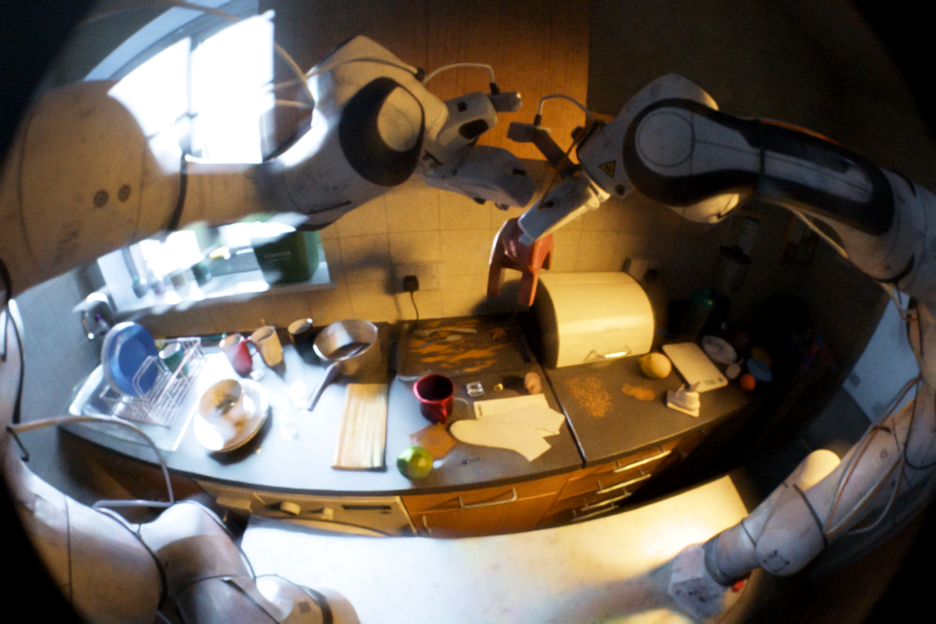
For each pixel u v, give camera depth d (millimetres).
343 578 413
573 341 794
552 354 815
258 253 779
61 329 406
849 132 586
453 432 630
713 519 478
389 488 518
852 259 118
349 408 670
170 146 104
